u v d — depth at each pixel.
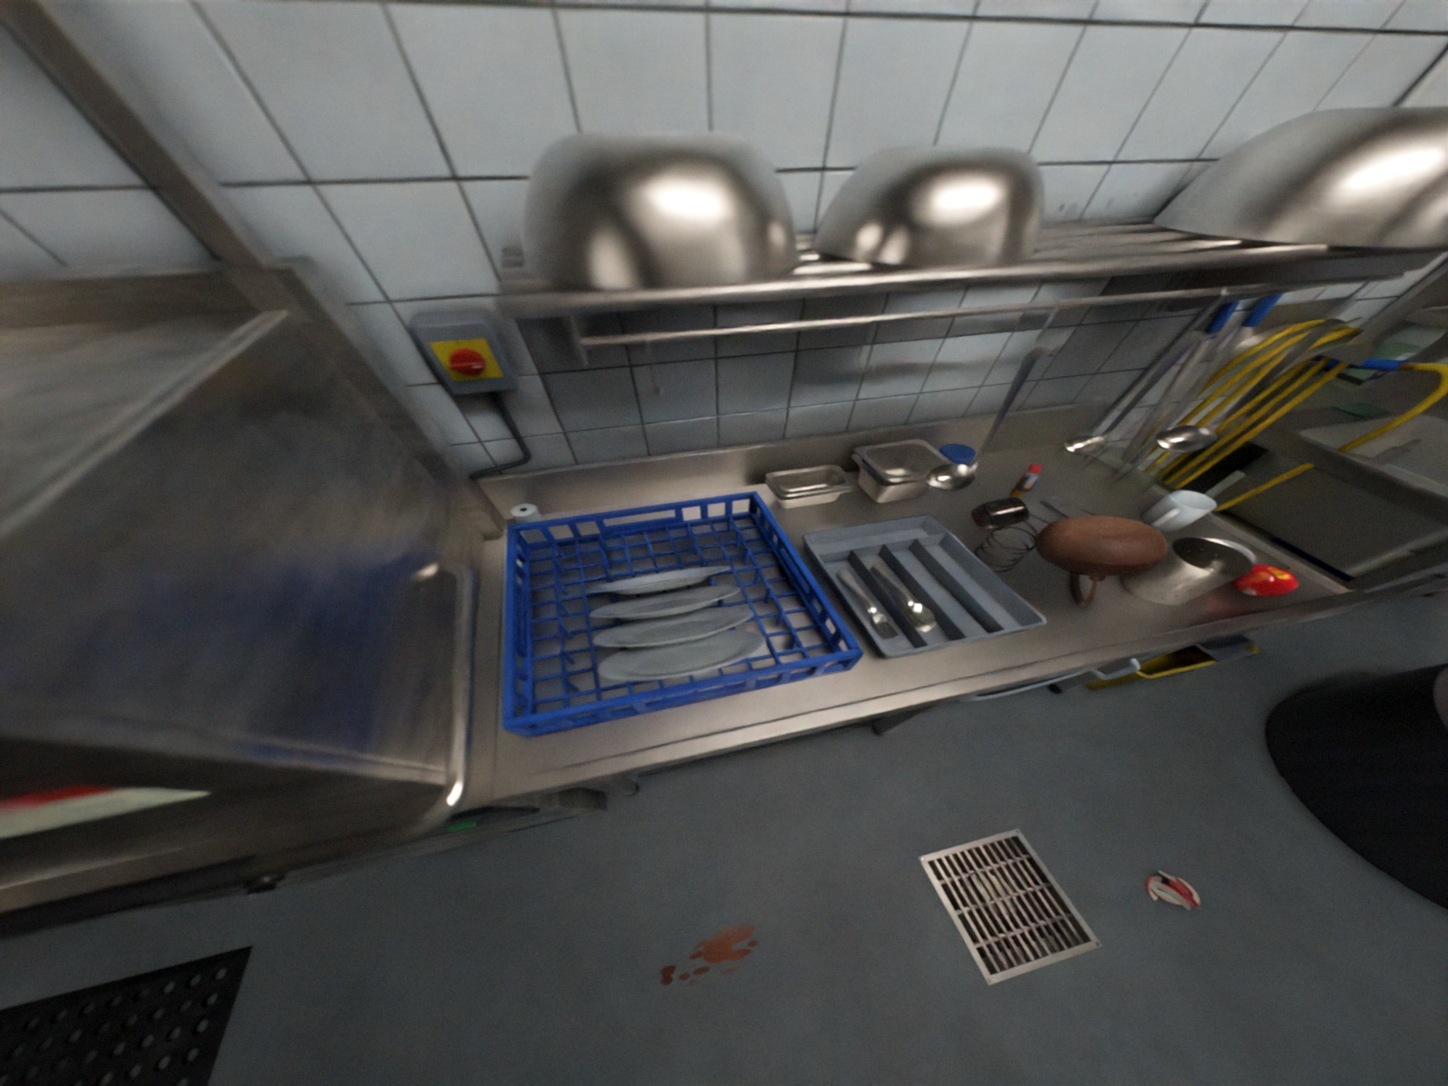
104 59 0.387
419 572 0.662
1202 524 1.002
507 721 0.589
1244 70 0.611
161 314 0.525
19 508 0.256
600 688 0.702
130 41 0.406
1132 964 1.053
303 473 0.484
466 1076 0.936
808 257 0.553
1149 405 1.238
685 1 0.455
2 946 1.091
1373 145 0.516
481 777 0.621
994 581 0.837
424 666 0.601
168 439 0.348
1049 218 0.728
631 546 0.947
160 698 0.291
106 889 0.448
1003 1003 1.008
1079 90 0.590
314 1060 0.953
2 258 0.507
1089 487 1.108
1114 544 0.699
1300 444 1.247
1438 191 0.516
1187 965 1.051
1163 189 0.727
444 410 0.786
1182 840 1.235
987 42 0.531
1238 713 1.499
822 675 0.723
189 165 0.447
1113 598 0.848
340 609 0.477
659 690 0.620
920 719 1.492
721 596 0.689
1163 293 0.597
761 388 0.895
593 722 0.661
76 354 0.436
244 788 0.392
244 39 0.418
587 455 0.948
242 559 0.380
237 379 0.433
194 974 1.046
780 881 1.174
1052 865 1.195
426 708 0.576
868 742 1.438
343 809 0.564
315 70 0.442
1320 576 0.868
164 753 0.288
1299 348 0.730
